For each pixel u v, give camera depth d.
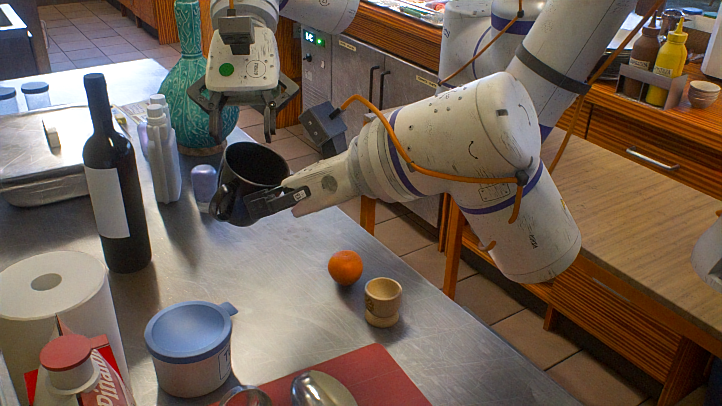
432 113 0.616
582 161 1.360
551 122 0.744
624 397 1.949
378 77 2.625
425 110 0.625
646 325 1.817
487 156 0.590
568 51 0.697
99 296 0.686
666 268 1.023
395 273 1.054
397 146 0.626
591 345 2.100
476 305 2.318
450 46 1.380
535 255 0.664
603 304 1.929
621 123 1.708
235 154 0.824
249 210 0.769
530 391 0.834
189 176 1.334
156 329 0.809
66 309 0.653
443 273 2.484
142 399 0.807
